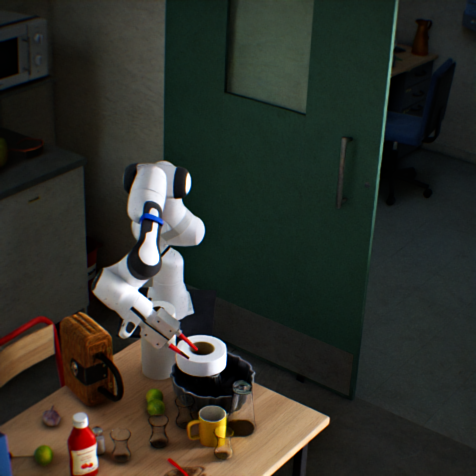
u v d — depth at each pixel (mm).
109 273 2719
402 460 3996
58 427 2853
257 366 4522
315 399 4328
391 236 5805
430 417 4266
